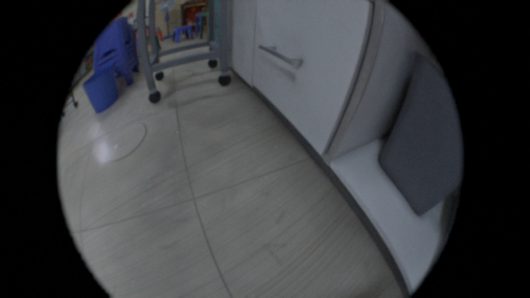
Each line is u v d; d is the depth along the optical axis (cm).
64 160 44.8
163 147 55.3
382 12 13.0
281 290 29.9
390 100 34.3
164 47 184.1
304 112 42.1
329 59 28.1
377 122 39.5
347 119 31.8
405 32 17.0
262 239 38.0
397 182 35.5
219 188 46.6
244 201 44.5
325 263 34.0
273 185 48.3
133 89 89.3
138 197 41.7
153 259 31.1
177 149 55.0
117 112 71.0
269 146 58.3
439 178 21.5
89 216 33.0
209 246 36.0
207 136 59.9
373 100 30.2
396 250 25.0
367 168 40.2
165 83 91.3
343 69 26.2
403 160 32.1
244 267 33.3
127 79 90.0
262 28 44.0
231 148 56.7
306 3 24.8
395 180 36.0
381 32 16.2
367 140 45.0
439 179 21.5
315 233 39.3
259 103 76.1
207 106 72.8
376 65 22.3
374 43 18.8
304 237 38.6
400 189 34.8
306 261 34.6
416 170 28.6
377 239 35.5
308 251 36.2
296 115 45.8
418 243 24.8
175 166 50.3
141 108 72.3
